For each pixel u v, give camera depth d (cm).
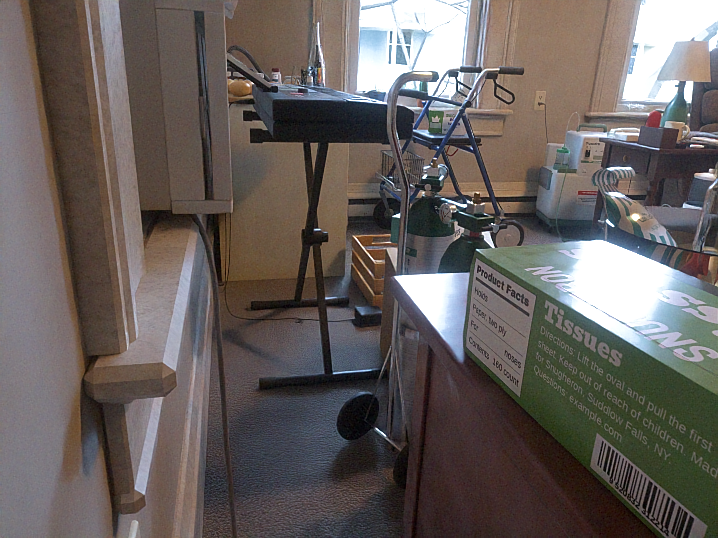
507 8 308.5
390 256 165.5
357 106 116.8
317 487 122.3
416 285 56.0
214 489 120.5
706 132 290.1
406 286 55.7
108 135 35.3
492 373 39.2
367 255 215.0
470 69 298.8
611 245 42.5
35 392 28.4
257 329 194.0
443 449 51.8
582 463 30.9
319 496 119.7
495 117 328.2
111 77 42.8
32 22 30.3
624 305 31.3
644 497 26.8
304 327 197.0
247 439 137.0
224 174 68.3
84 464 36.6
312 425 143.3
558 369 32.1
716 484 23.0
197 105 64.8
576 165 310.2
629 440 27.4
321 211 234.5
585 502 28.3
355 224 329.8
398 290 55.7
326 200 233.3
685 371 24.5
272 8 283.2
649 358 25.8
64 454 32.6
